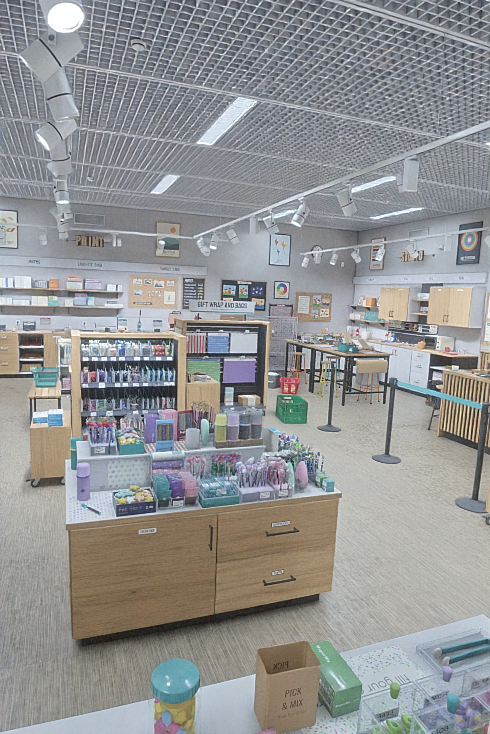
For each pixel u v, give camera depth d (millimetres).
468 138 5026
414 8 2800
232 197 8744
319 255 10688
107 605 2329
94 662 2282
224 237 11025
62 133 2538
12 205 9429
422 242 10005
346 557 3352
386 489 4611
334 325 12373
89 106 4646
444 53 3367
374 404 8423
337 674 1057
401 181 3419
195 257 10864
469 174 6426
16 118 4950
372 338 11537
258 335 7332
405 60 3454
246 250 11255
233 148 5793
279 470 2646
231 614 2658
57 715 1972
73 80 4046
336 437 6301
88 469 2454
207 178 7309
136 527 2320
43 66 1653
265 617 2679
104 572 2298
